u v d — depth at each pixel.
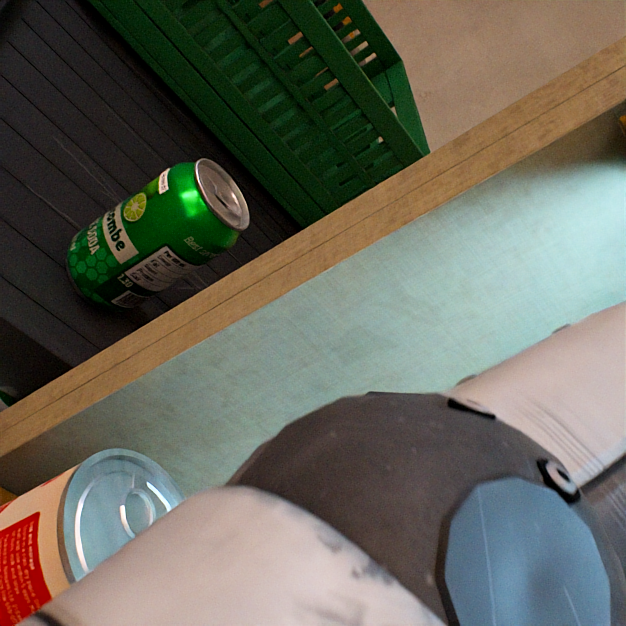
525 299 0.327
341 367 0.350
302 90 0.818
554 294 0.326
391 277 0.315
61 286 0.519
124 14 0.749
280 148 0.861
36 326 0.481
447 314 0.331
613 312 0.075
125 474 0.317
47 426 0.371
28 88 0.599
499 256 0.311
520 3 1.229
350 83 0.813
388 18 1.497
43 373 0.458
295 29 0.773
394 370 0.353
